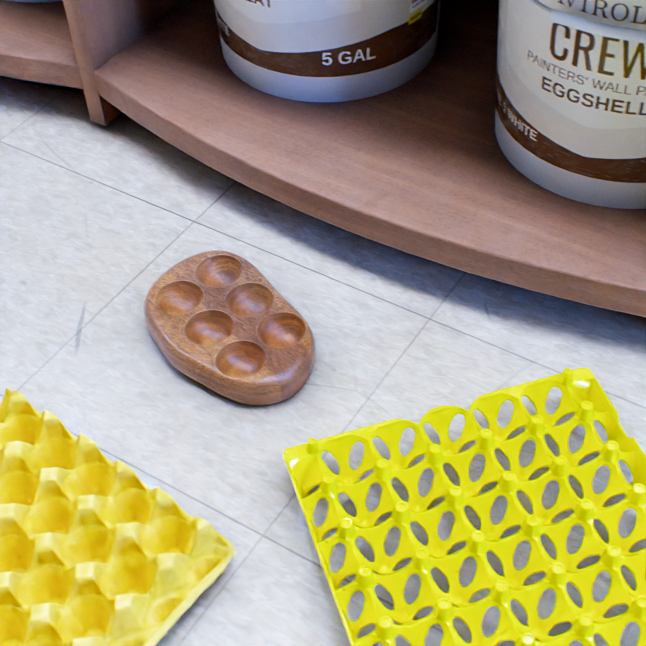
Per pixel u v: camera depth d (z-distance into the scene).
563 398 1.028
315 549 0.959
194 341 1.104
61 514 0.974
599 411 1.024
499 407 1.025
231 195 1.293
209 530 0.925
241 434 1.049
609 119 1.039
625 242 1.081
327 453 1.030
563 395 1.028
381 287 1.178
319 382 1.090
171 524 0.953
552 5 0.992
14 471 0.989
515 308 1.150
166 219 1.267
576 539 0.956
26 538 0.941
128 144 1.368
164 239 1.244
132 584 0.936
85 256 1.229
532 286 1.084
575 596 0.919
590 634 0.851
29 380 1.106
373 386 1.084
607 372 1.085
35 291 1.194
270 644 0.900
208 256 1.169
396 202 1.135
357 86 1.248
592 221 1.104
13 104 1.436
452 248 1.097
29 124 1.404
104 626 0.908
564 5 0.982
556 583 0.881
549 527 0.926
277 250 1.224
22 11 1.421
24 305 1.180
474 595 0.923
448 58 1.311
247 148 1.206
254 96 1.273
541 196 1.133
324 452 1.031
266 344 1.097
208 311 1.116
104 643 0.873
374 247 1.222
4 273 1.215
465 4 1.393
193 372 1.076
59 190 1.311
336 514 0.946
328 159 1.188
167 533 0.956
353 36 1.196
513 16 1.054
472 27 1.356
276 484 1.008
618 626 0.867
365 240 1.230
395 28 1.212
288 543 0.965
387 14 1.192
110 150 1.361
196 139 1.227
